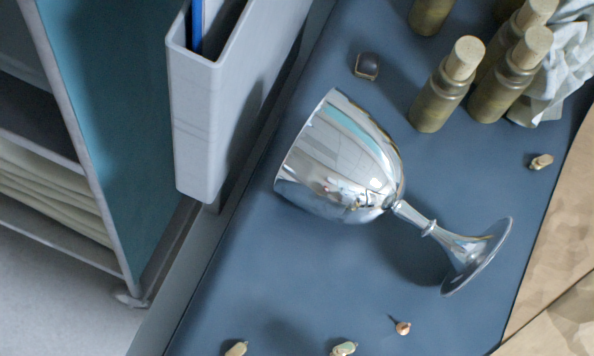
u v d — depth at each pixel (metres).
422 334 0.421
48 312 1.141
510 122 0.475
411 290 0.429
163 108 0.686
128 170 0.658
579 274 0.446
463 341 0.423
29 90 0.634
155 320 0.494
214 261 0.426
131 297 1.019
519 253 0.446
